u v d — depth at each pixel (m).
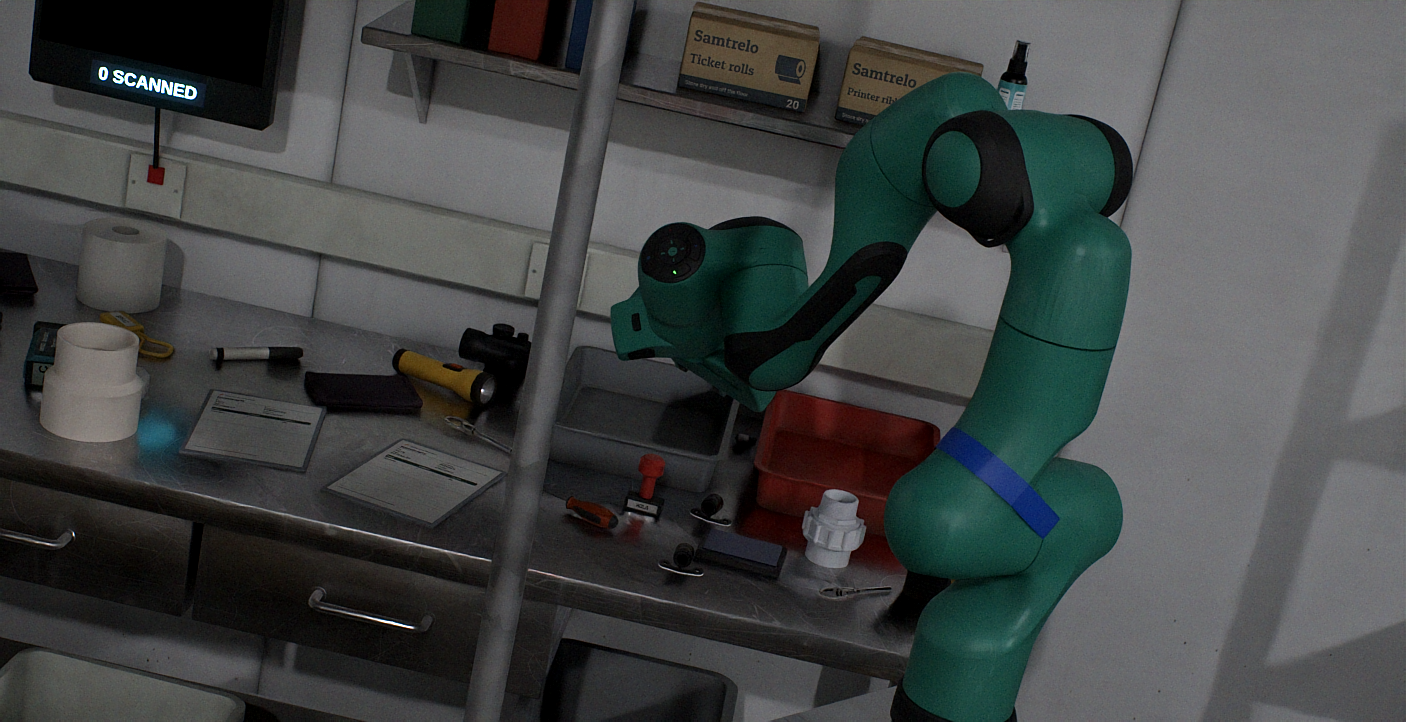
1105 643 3.223
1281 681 3.213
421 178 3.108
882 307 3.080
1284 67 2.931
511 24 2.796
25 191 3.178
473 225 3.070
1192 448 3.114
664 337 2.242
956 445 1.883
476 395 2.931
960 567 1.875
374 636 2.558
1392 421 3.070
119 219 3.079
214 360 2.917
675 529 2.682
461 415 2.907
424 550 2.492
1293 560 3.151
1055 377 1.843
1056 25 2.946
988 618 1.949
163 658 3.398
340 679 3.377
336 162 3.114
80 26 2.945
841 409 3.092
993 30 2.957
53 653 3.130
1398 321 3.024
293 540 2.505
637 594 2.482
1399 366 3.044
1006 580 1.962
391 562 2.501
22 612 3.399
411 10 2.969
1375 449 3.086
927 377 3.070
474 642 2.547
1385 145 2.950
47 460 2.507
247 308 3.144
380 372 3.002
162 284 3.169
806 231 3.073
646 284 2.151
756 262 2.156
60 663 3.132
